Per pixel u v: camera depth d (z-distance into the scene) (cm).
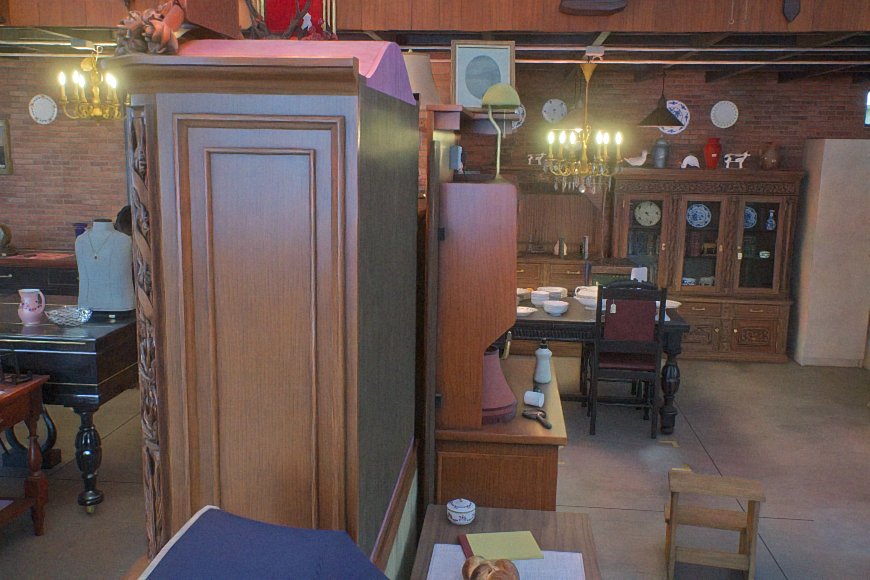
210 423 163.5
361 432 165.6
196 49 181.8
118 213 624.5
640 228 739.5
